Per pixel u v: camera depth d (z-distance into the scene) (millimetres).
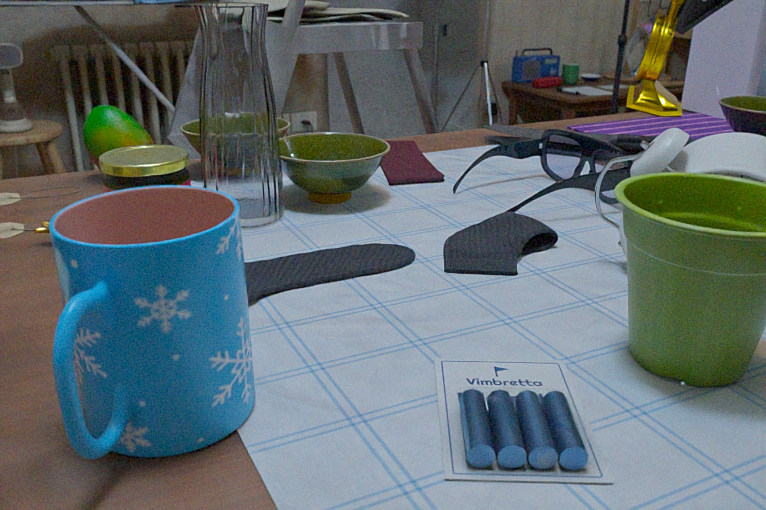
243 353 402
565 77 3544
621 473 376
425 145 1027
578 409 426
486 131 1112
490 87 3677
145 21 2860
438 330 518
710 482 370
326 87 3288
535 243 666
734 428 413
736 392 447
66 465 380
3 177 2826
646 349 461
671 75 4198
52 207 763
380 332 515
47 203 775
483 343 501
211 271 364
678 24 739
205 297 365
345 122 3346
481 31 3544
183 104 1384
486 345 499
